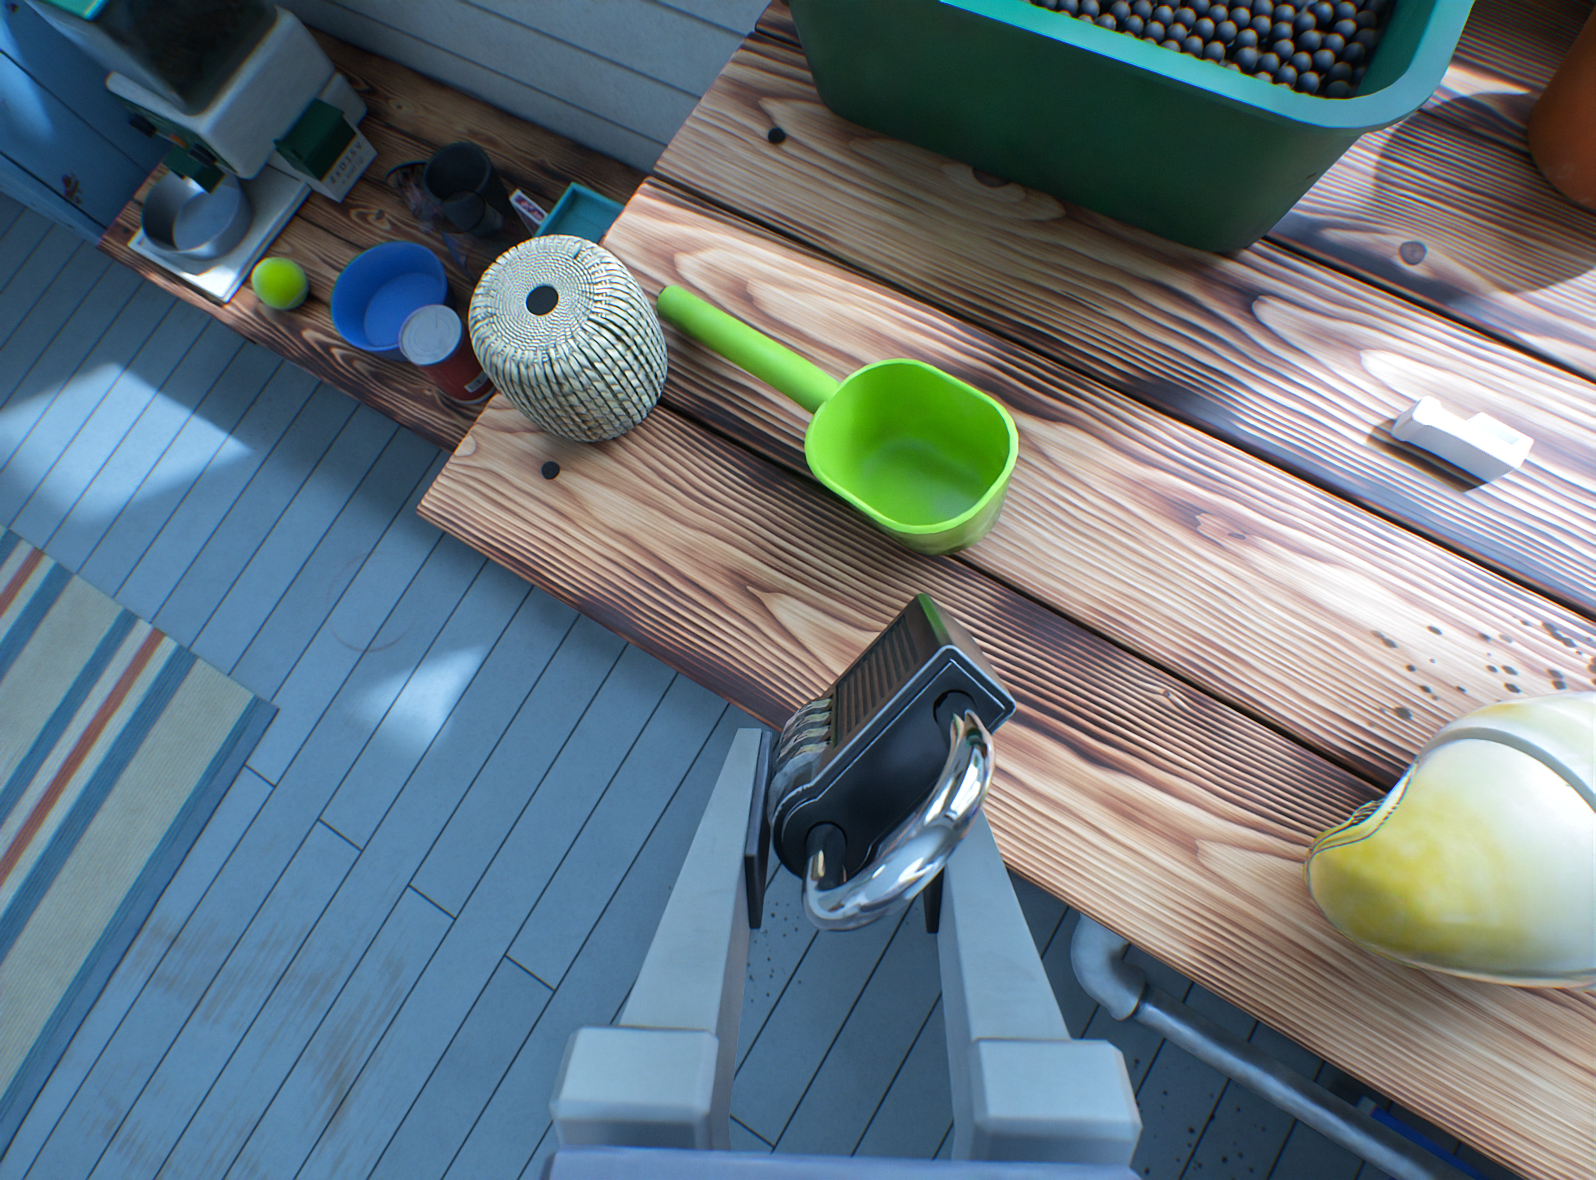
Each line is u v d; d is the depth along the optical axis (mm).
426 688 1302
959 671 135
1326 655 354
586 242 356
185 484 1429
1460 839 257
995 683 137
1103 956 385
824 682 374
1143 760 353
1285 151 314
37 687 1371
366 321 1129
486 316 351
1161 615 365
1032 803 354
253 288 1173
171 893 1275
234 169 1092
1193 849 343
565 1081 101
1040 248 409
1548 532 355
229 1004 1230
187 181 1184
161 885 1275
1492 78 403
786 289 418
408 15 1108
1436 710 344
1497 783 262
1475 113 400
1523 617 348
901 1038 1125
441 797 1263
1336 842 283
